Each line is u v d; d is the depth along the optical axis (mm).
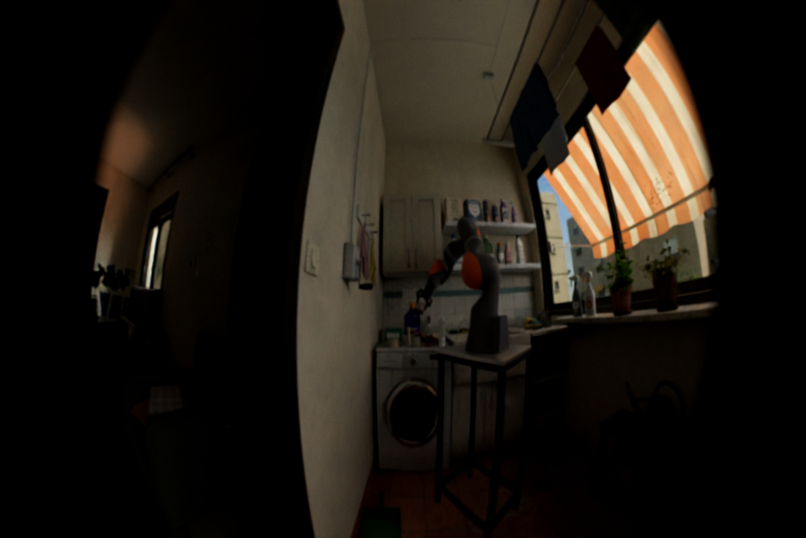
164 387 490
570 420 1114
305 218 521
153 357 874
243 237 430
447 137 2204
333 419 645
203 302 1198
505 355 774
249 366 385
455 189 2155
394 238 1791
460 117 1905
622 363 693
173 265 1314
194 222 1360
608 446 656
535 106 754
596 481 529
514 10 829
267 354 388
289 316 418
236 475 626
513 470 1023
